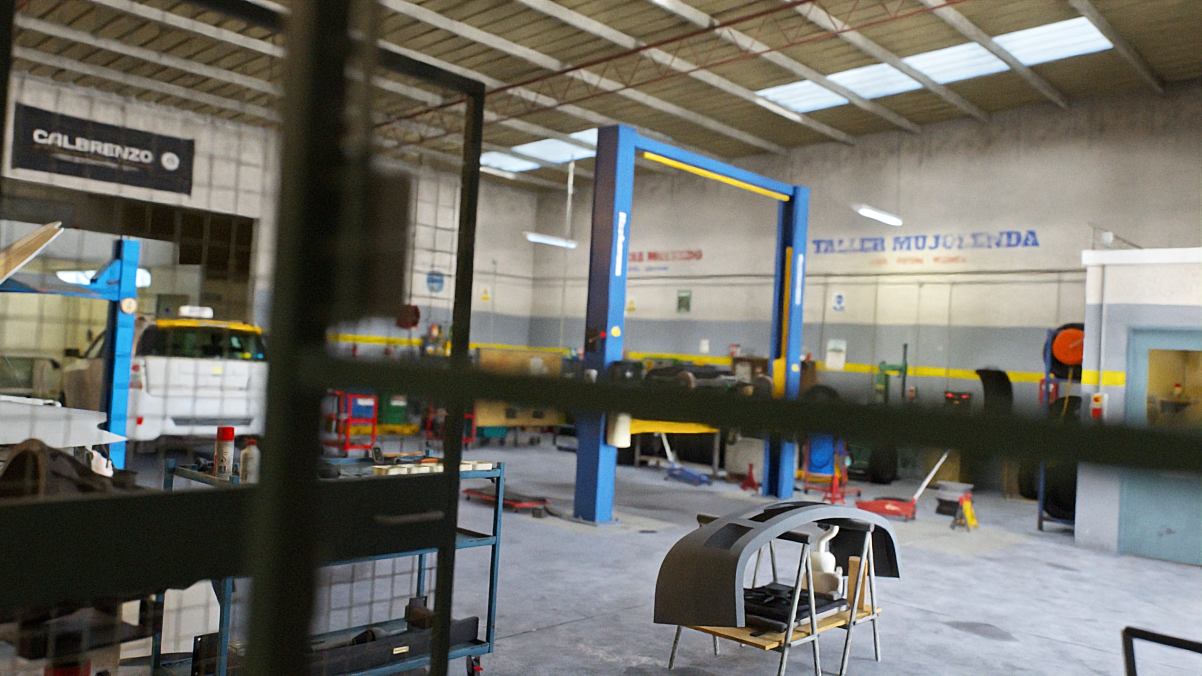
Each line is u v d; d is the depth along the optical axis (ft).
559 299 61.727
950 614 19.647
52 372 68.831
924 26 33.861
